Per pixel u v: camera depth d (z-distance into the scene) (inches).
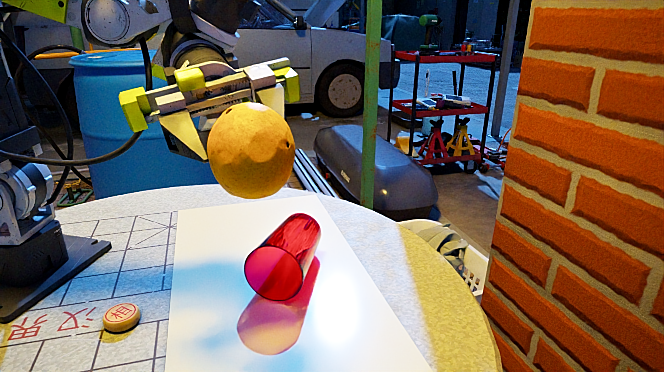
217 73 15.33
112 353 16.78
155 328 18.21
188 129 13.62
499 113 149.64
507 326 25.87
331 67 170.94
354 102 177.45
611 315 18.56
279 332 17.99
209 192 32.35
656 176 16.00
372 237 26.06
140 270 22.36
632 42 16.33
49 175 20.70
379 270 22.68
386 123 170.88
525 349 24.43
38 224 20.86
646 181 16.41
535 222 22.68
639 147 16.55
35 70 17.79
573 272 20.47
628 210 17.30
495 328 27.08
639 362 17.39
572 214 20.19
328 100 173.75
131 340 17.49
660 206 15.96
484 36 449.69
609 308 18.64
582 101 18.96
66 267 21.80
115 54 60.27
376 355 16.82
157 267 22.66
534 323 23.50
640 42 16.02
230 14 16.49
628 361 17.90
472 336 17.99
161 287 20.97
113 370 15.96
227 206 29.79
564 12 19.34
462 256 60.12
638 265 17.09
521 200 23.58
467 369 16.27
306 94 169.86
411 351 17.03
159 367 16.17
